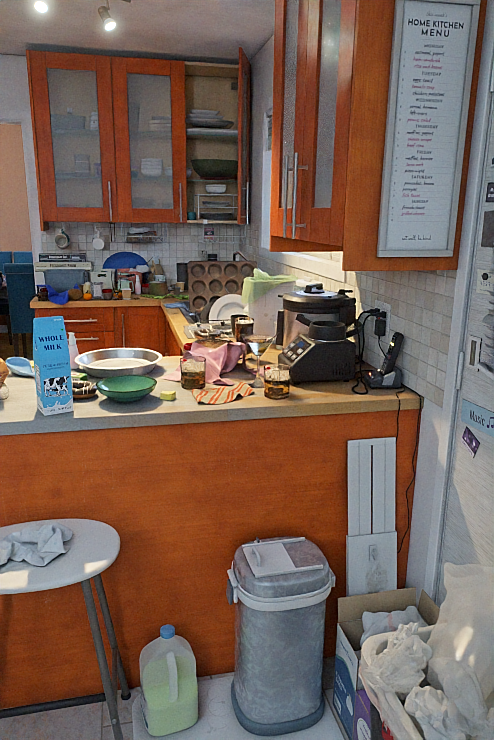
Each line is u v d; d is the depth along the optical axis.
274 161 2.099
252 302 2.432
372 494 1.817
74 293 3.601
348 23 1.405
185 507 1.726
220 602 1.836
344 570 1.905
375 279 2.084
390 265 1.522
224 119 4.127
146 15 2.966
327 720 1.737
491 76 1.407
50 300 3.557
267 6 2.814
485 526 1.520
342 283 2.395
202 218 4.270
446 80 1.420
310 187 1.725
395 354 1.853
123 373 1.933
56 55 3.535
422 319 1.775
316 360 1.883
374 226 1.486
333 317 2.095
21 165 6.728
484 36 1.415
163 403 1.702
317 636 1.653
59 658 1.766
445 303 1.644
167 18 3.006
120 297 3.727
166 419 1.632
